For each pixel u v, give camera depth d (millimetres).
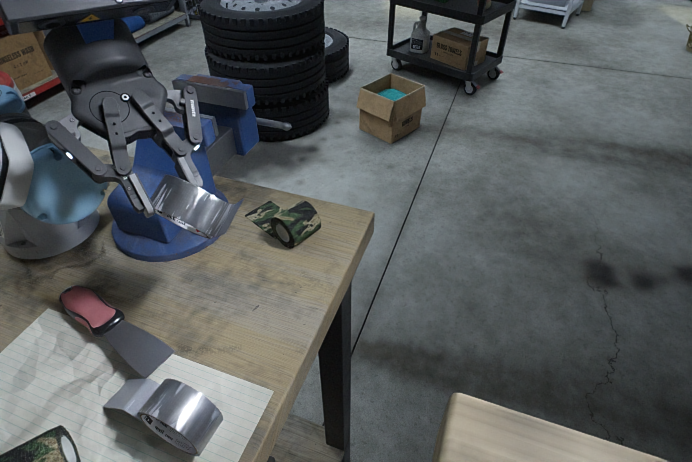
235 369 477
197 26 4011
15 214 567
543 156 2383
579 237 1913
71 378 470
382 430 1310
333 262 593
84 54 366
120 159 382
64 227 600
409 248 1874
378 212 2051
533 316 1608
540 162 2341
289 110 2407
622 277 1742
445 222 1994
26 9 303
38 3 307
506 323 1587
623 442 1278
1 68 2649
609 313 1615
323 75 2504
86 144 2521
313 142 2513
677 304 1642
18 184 425
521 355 1491
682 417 1330
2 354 492
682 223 1973
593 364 1463
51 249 600
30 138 448
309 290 557
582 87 3002
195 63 3377
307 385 1418
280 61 2257
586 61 3330
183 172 407
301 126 2517
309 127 2549
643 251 1847
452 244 1889
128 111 395
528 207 2067
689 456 1248
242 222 655
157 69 3300
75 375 473
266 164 2353
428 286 1718
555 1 3849
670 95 2901
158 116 400
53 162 444
